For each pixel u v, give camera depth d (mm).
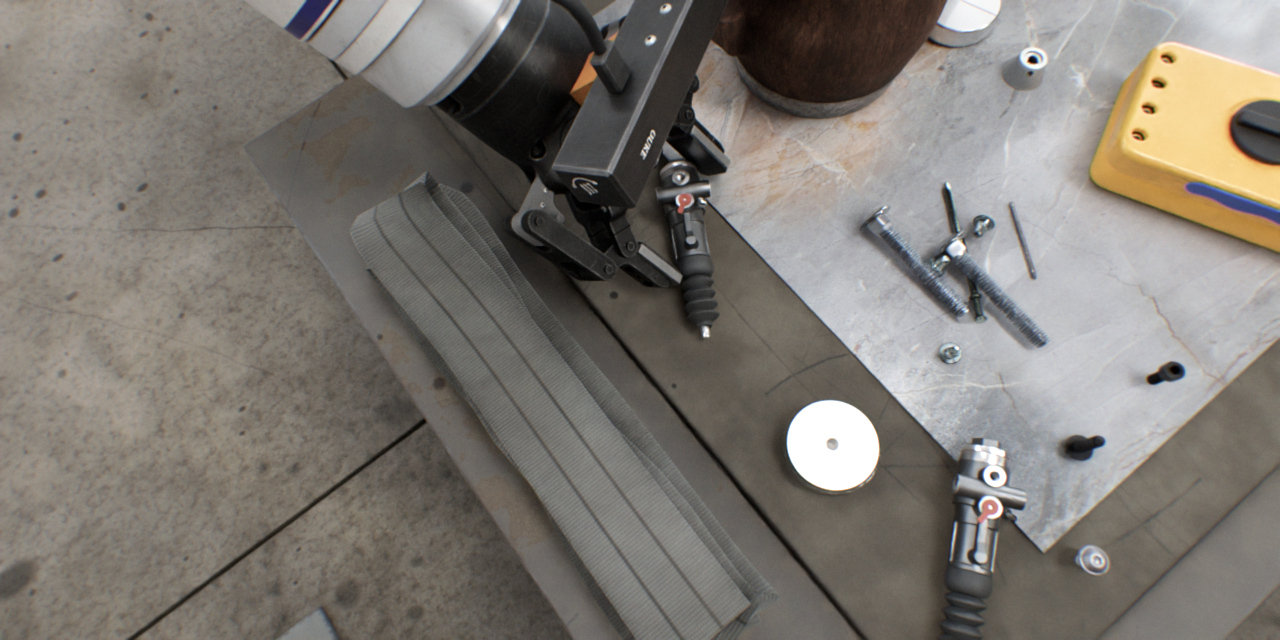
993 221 412
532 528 395
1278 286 396
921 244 422
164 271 1184
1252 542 363
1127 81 432
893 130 450
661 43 289
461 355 375
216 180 1237
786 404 399
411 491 1025
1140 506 366
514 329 378
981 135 443
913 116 452
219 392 1102
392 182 480
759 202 440
